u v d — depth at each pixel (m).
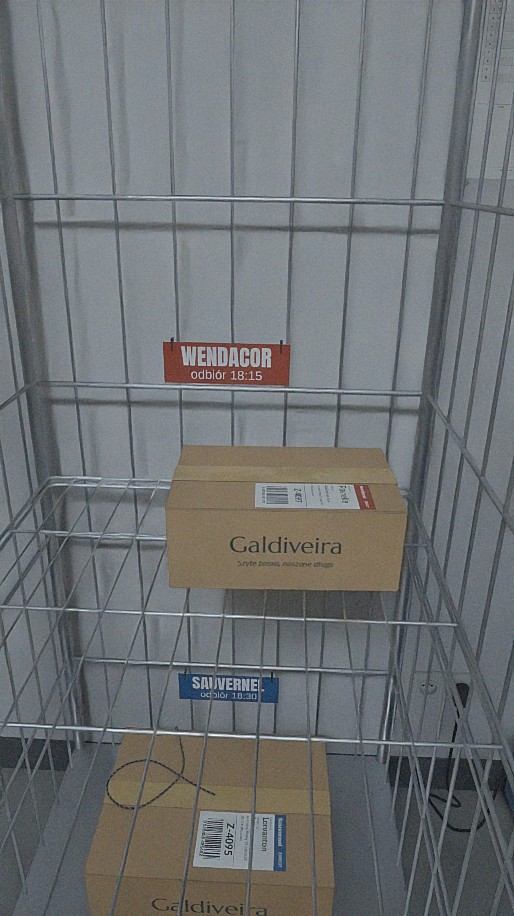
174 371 1.069
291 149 0.997
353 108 0.971
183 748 1.234
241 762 1.206
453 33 0.926
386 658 1.383
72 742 1.520
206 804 1.122
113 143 1.005
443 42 0.931
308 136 0.989
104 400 1.177
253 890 1.002
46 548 1.311
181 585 0.832
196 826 1.084
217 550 0.810
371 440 1.184
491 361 1.116
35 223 1.059
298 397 1.158
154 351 1.136
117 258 1.004
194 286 1.088
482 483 0.755
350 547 0.807
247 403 1.167
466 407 1.151
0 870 1.328
